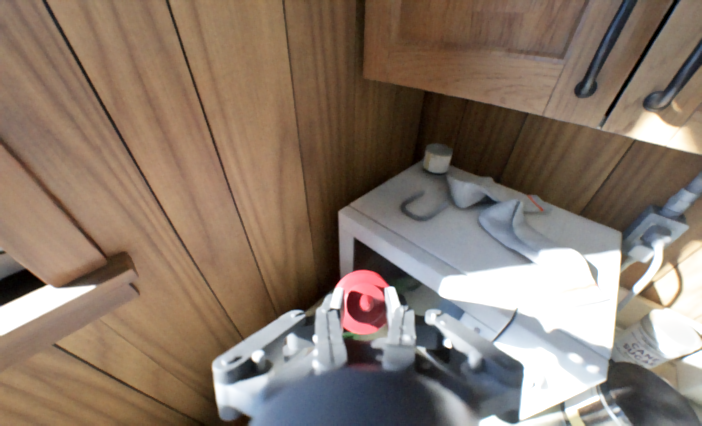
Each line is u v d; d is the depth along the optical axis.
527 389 0.332
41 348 0.287
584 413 0.400
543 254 0.377
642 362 0.461
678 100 0.221
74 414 0.367
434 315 0.137
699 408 0.414
